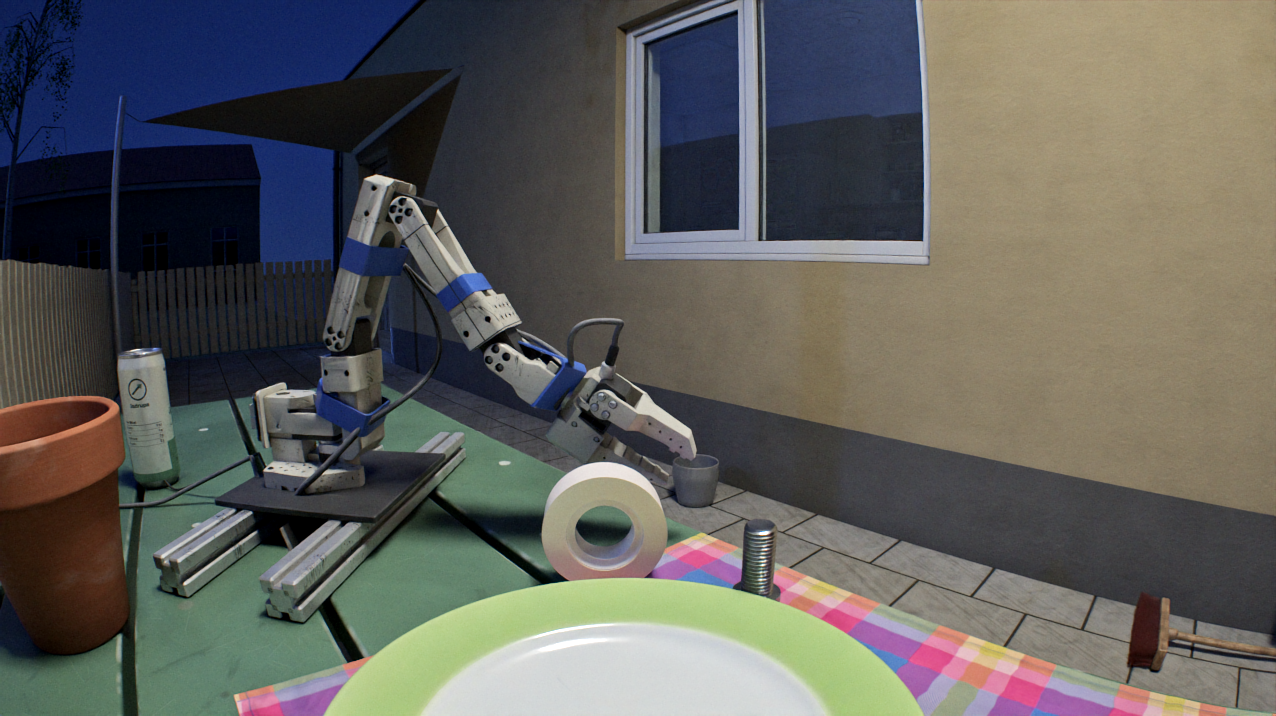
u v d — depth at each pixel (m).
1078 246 1.474
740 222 2.495
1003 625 1.427
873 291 2.001
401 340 5.477
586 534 0.486
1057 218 1.509
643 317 2.890
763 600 0.338
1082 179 1.434
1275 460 1.053
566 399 0.462
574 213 3.213
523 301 3.699
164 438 0.512
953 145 1.715
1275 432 1.055
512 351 0.443
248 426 0.767
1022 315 1.628
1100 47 1.305
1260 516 1.085
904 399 1.956
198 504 0.486
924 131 1.836
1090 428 1.498
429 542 0.459
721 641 0.312
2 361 1.192
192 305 5.864
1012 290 1.643
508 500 0.554
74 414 0.305
